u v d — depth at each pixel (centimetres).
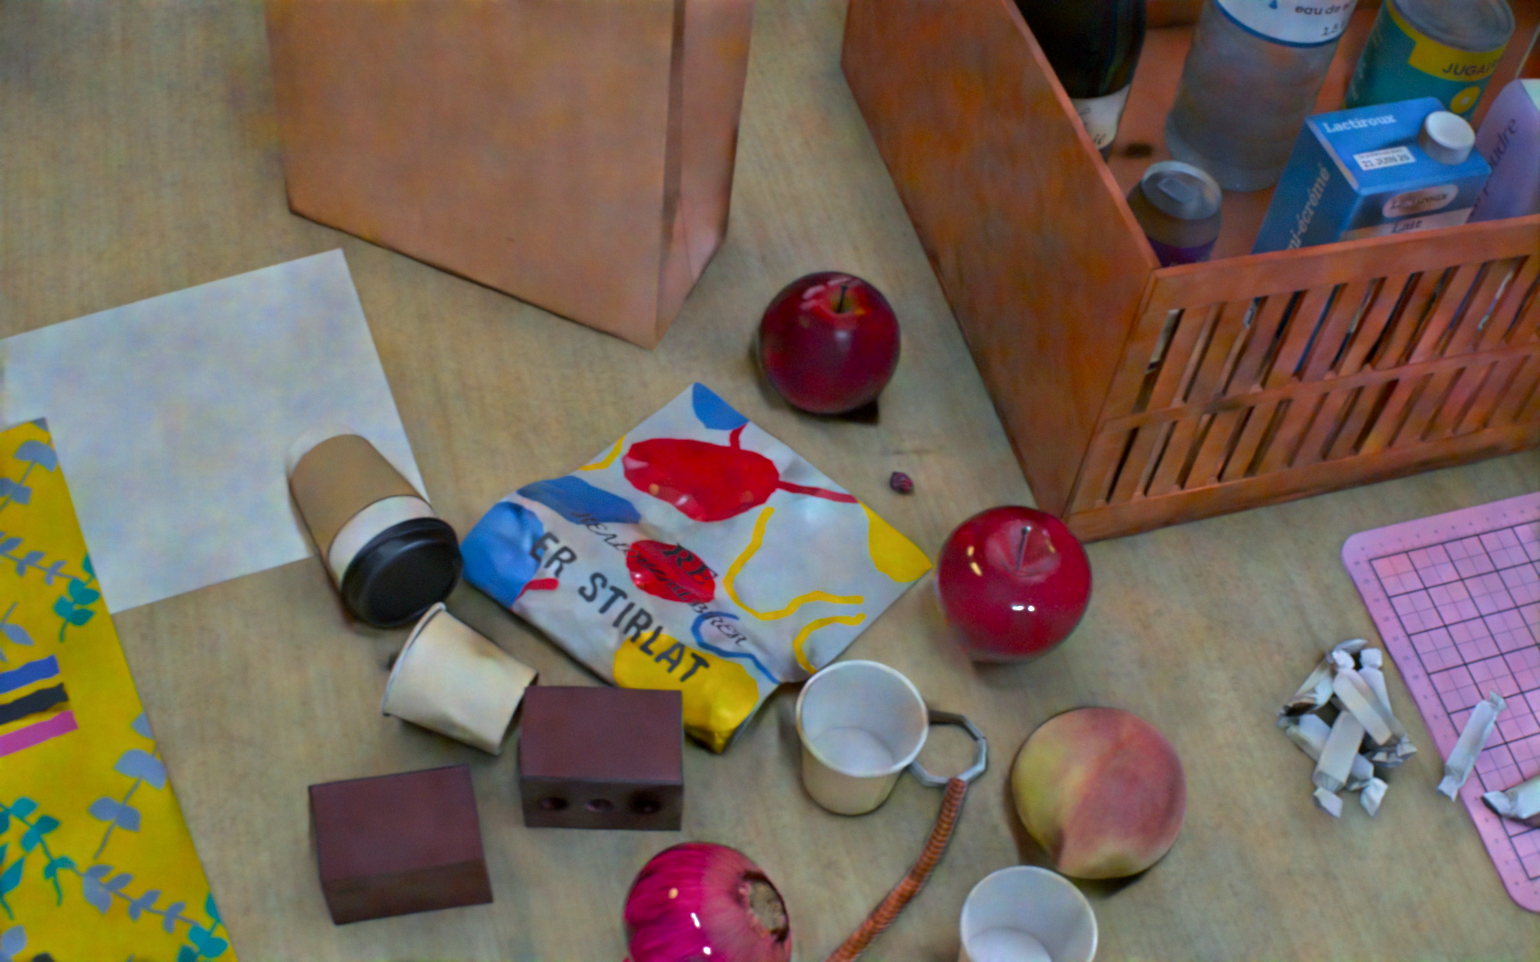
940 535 96.5
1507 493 101.6
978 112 95.7
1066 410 91.6
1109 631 93.8
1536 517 100.4
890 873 84.7
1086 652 92.9
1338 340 87.4
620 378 101.0
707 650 87.2
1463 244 83.3
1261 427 92.2
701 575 92.4
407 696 83.4
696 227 103.1
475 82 92.1
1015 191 92.8
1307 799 88.7
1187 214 93.0
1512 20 109.3
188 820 83.0
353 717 87.1
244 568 91.5
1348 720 89.1
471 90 92.7
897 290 106.7
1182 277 79.2
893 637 92.5
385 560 85.4
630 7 84.2
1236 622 94.7
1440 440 99.1
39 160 107.8
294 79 97.7
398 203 101.8
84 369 98.3
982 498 98.2
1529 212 98.5
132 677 87.2
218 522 93.1
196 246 104.4
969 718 90.0
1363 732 88.8
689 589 90.4
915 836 85.9
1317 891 85.7
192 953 78.9
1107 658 92.8
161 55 114.3
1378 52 112.1
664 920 74.7
